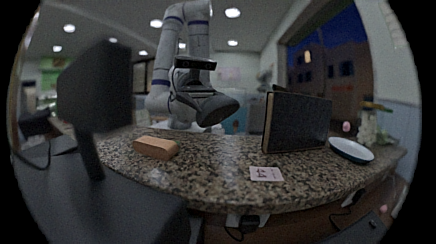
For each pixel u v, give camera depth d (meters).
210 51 4.266
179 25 0.508
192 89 0.287
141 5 1.425
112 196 0.062
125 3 1.194
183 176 0.175
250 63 4.413
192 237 0.099
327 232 0.100
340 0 0.391
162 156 0.214
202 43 0.578
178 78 0.335
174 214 0.067
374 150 0.149
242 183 0.163
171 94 0.458
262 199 0.126
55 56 1.336
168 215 0.063
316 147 0.247
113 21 1.589
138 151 0.231
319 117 0.231
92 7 0.815
